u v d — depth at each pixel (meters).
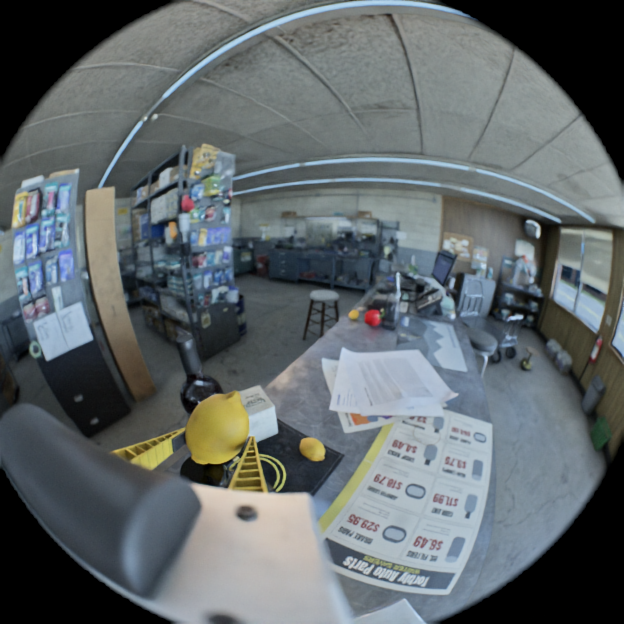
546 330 2.573
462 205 3.595
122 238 3.556
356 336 0.974
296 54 0.542
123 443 1.085
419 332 1.005
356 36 0.340
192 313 2.202
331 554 0.190
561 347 1.910
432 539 0.175
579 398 0.946
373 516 0.261
